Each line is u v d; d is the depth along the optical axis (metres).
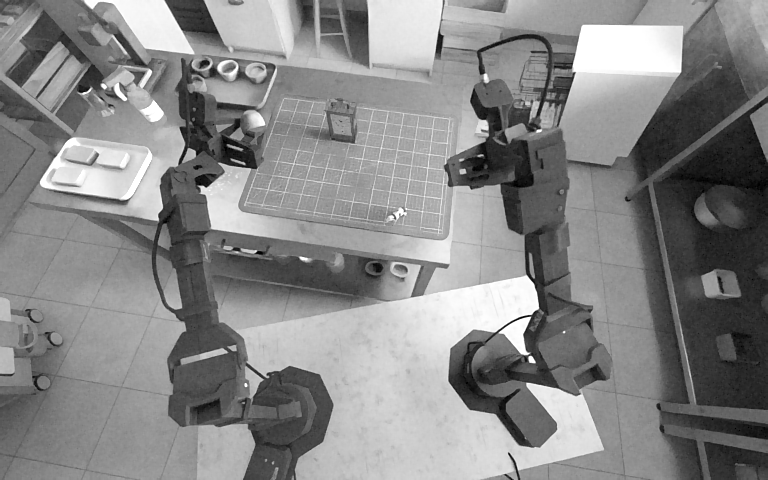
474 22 2.132
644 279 1.777
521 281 0.983
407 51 2.185
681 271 1.565
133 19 1.746
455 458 0.804
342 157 0.996
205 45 2.458
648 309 1.713
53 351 1.600
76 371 1.565
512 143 0.385
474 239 1.859
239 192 0.947
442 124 1.051
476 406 0.842
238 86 1.106
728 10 1.511
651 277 1.782
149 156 0.972
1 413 1.493
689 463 1.447
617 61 1.513
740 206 1.628
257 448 0.762
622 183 2.018
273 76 1.098
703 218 1.594
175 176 0.503
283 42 2.287
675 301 1.509
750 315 1.486
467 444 0.816
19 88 1.720
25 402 1.511
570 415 0.844
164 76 1.124
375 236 0.897
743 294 1.524
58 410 1.500
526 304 0.956
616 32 1.601
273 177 0.965
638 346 1.640
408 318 0.936
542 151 0.369
